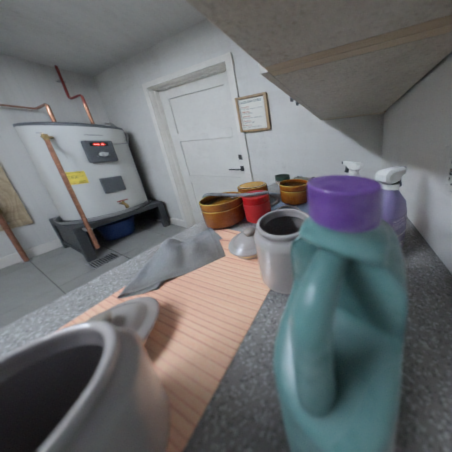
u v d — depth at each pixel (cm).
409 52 22.6
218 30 95.0
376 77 30.9
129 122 156.9
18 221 123.4
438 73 28.6
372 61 24.6
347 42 19.6
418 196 37.4
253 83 95.4
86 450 7.4
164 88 131.7
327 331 7.3
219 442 11.7
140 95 139.3
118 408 8.7
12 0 79.3
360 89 37.6
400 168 29.4
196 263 30.0
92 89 160.6
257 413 12.9
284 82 31.1
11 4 81.3
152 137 148.9
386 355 9.7
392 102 52.2
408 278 24.7
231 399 13.7
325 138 87.6
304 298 8.0
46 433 11.6
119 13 89.6
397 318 9.8
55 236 139.7
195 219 168.9
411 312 19.9
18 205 123.5
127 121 157.8
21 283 102.5
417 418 12.3
